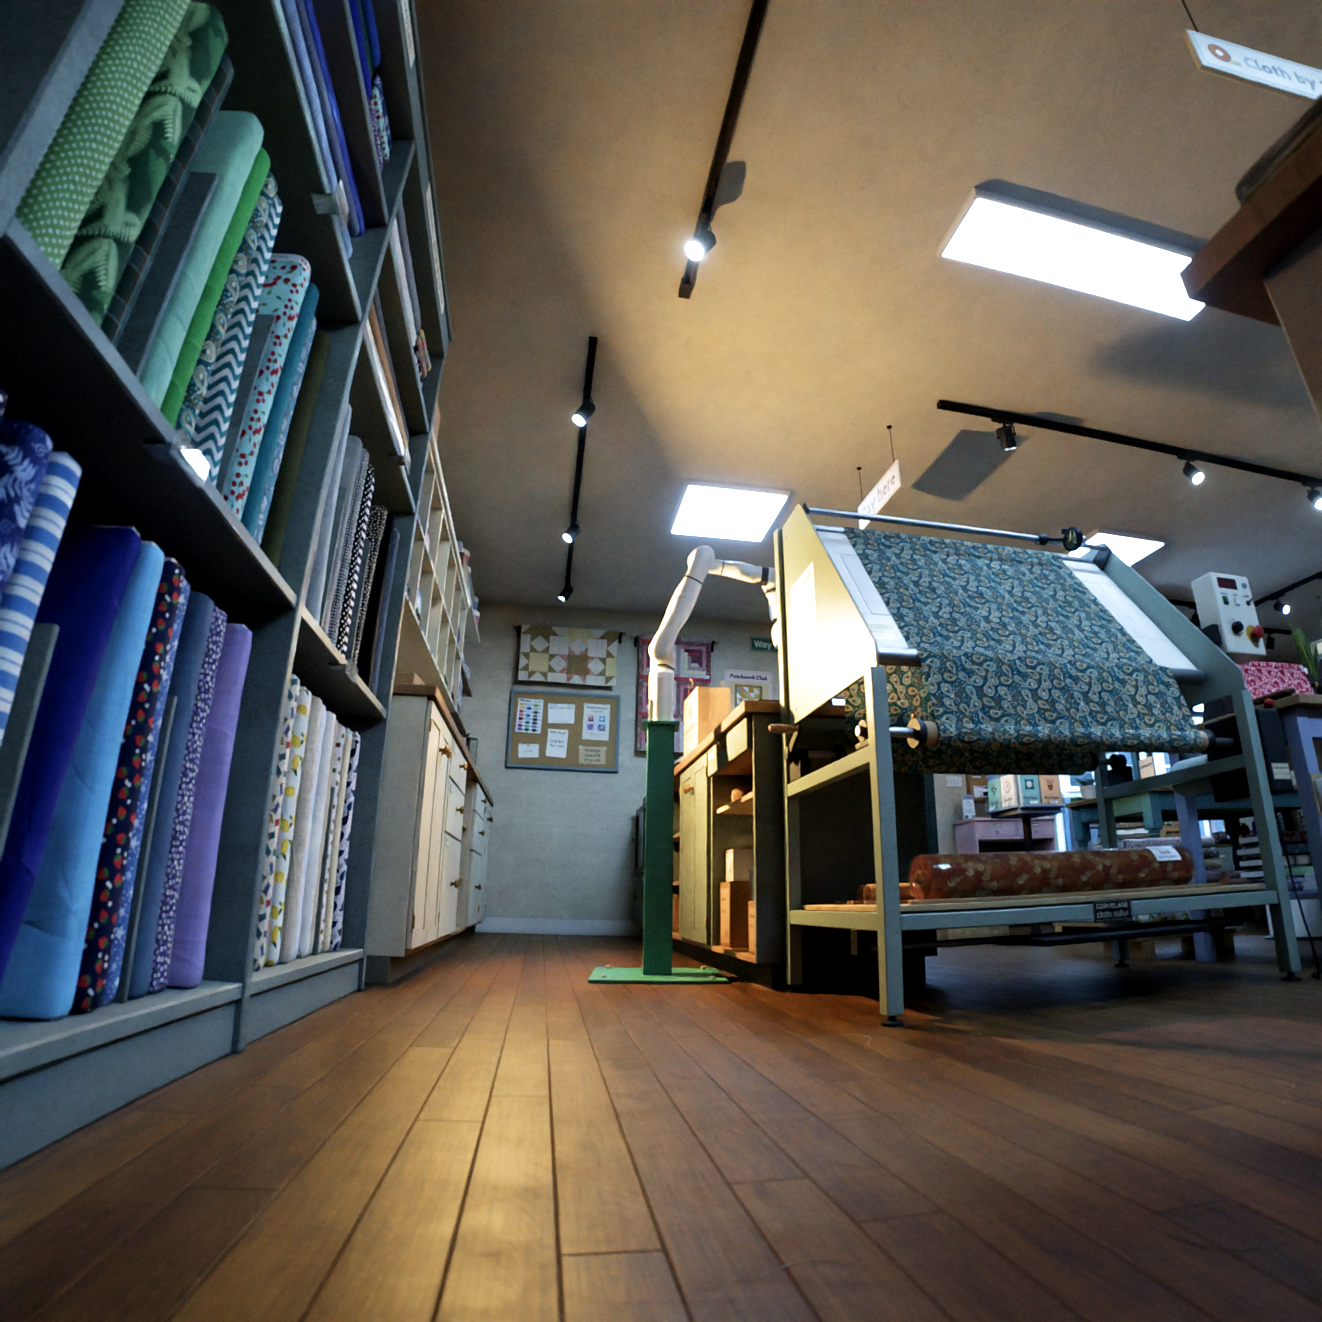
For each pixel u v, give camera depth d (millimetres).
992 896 1779
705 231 2388
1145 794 3649
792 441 3784
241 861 1140
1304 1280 432
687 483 4132
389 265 1716
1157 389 3214
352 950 1822
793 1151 737
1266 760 1869
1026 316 2847
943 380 3273
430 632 3270
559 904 5279
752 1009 1783
